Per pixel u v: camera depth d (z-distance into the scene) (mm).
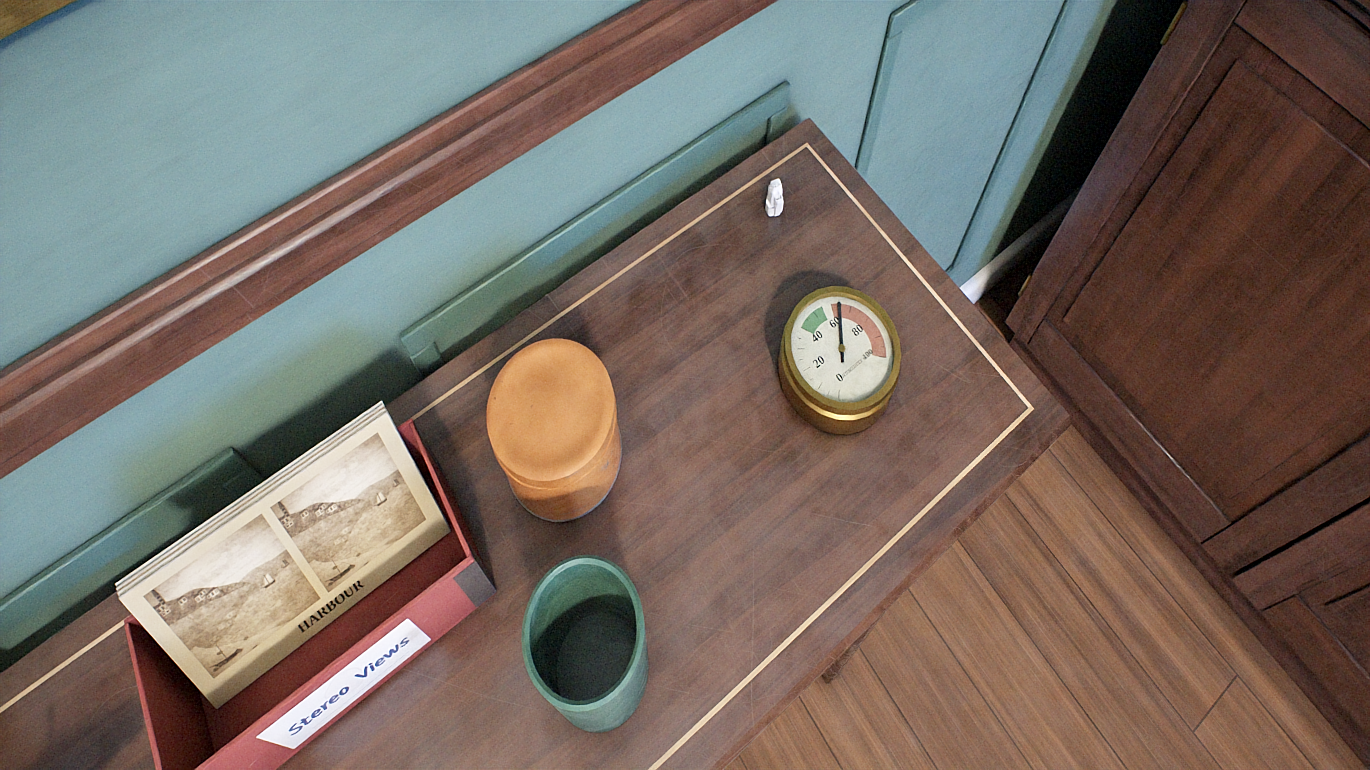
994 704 1210
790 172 631
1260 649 1244
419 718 445
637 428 528
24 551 445
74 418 395
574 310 571
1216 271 1002
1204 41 890
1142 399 1205
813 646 462
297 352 488
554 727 442
